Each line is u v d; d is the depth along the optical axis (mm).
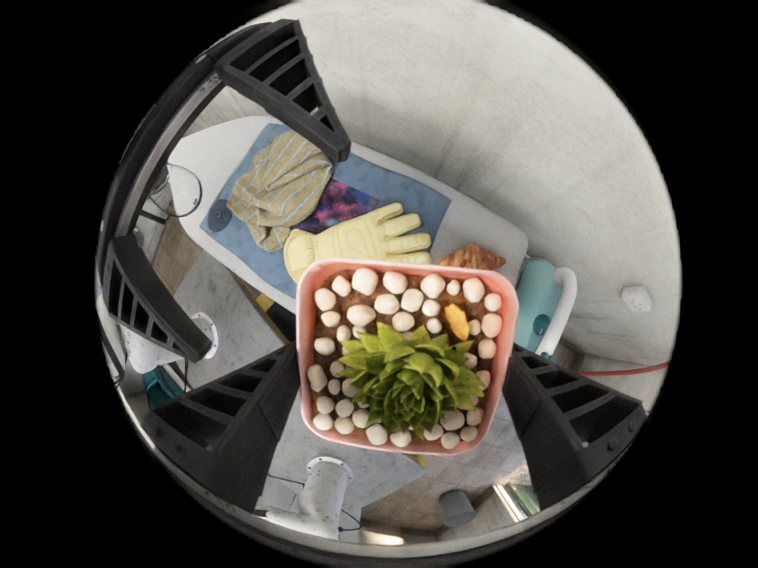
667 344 303
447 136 384
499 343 91
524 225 515
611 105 103
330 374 101
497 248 484
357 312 91
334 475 449
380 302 92
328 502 340
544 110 210
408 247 454
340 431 93
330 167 476
